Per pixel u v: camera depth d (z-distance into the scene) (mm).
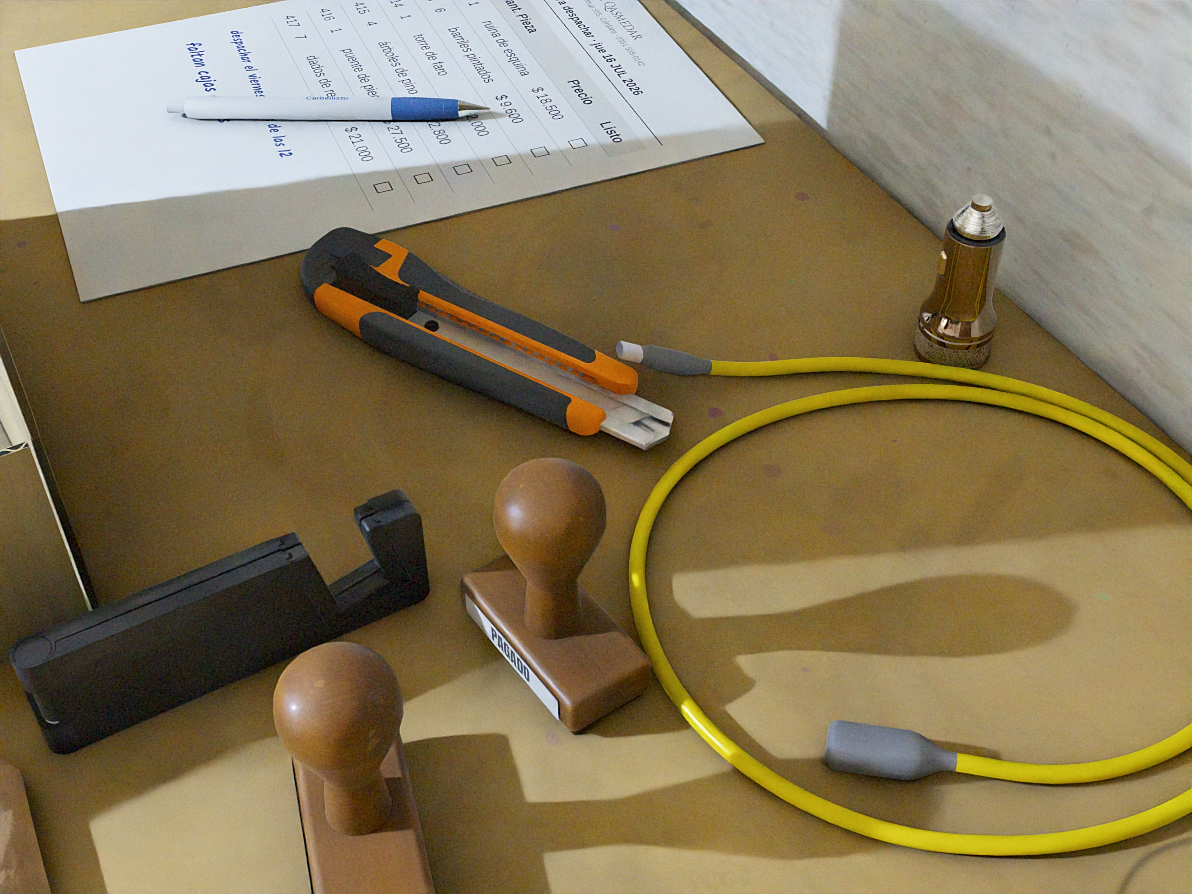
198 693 445
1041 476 514
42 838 413
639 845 411
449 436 529
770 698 447
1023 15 542
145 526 498
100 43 728
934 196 626
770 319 576
